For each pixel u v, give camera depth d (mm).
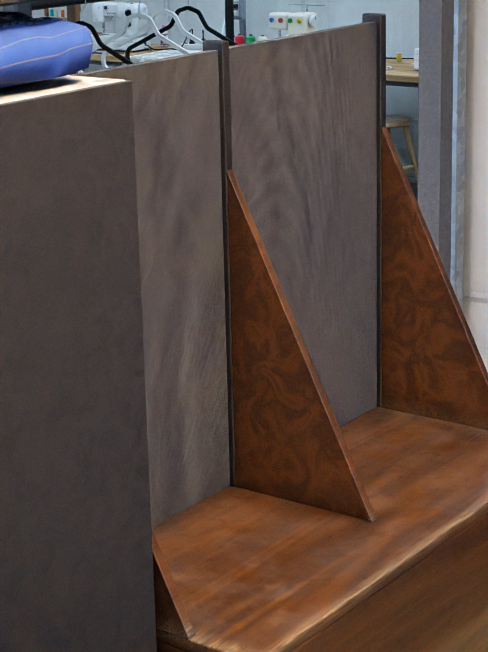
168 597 1587
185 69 1775
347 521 1857
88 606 1500
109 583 1521
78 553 1476
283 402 1889
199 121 1810
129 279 1477
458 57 2554
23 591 1421
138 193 1741
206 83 1810
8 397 1367
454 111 2580
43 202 1367
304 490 1903
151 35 4227
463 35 2556
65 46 1390
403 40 9126
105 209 1434
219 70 1824
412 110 9203
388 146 2125
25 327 1372
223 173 1857
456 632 1884
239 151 1882
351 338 2156
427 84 2422
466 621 1902
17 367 1371
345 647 1671
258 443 1928
